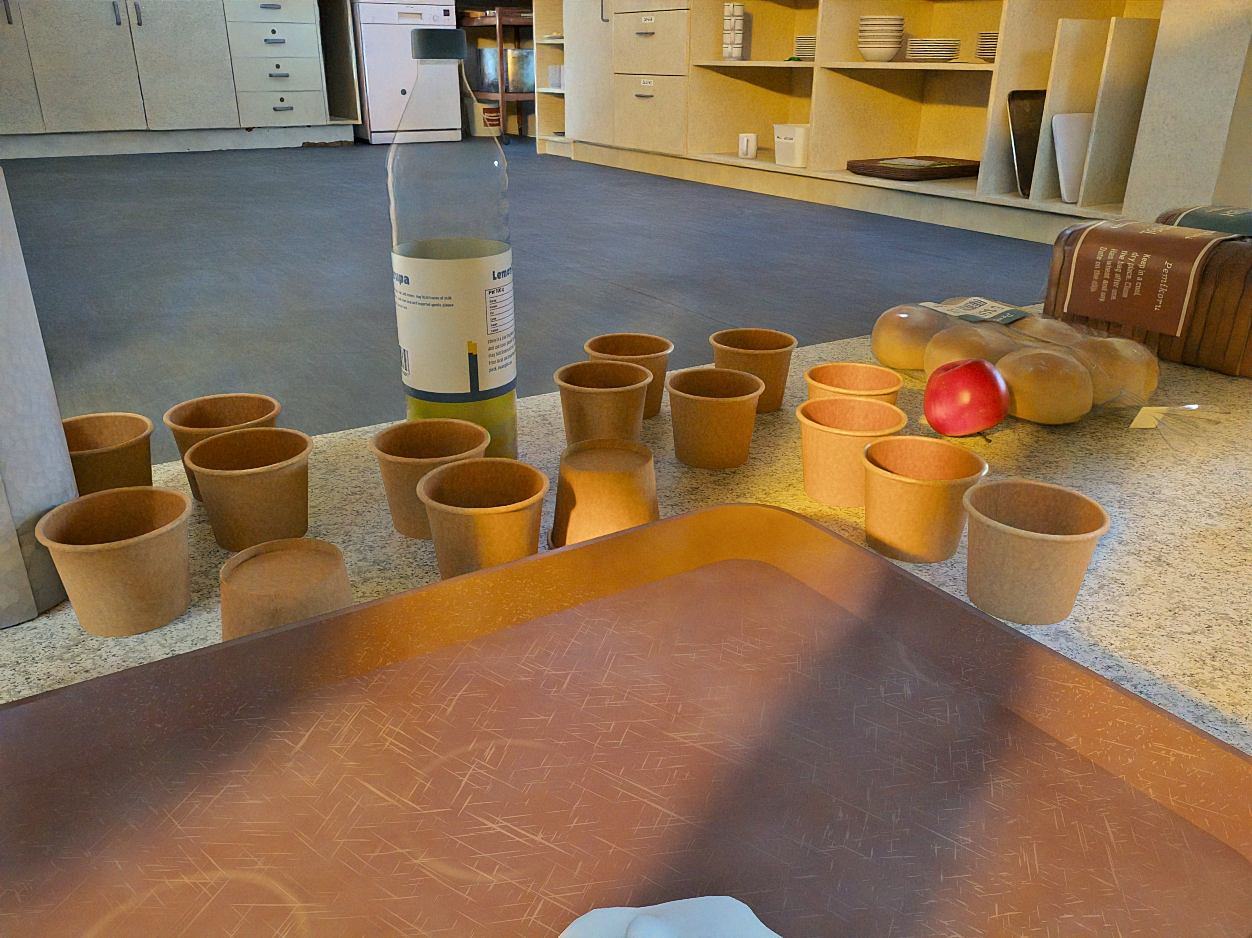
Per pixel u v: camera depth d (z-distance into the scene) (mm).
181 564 515
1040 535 489
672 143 4380
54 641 500
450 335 631
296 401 1581
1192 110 2469
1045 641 505
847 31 3579
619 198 3850
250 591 446
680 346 1892
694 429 701
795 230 3162
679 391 739
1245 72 1258
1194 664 486
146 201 3706
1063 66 2844
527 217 3387
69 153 5297
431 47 584
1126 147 2861
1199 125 2462
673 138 4366
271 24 5553
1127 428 796
